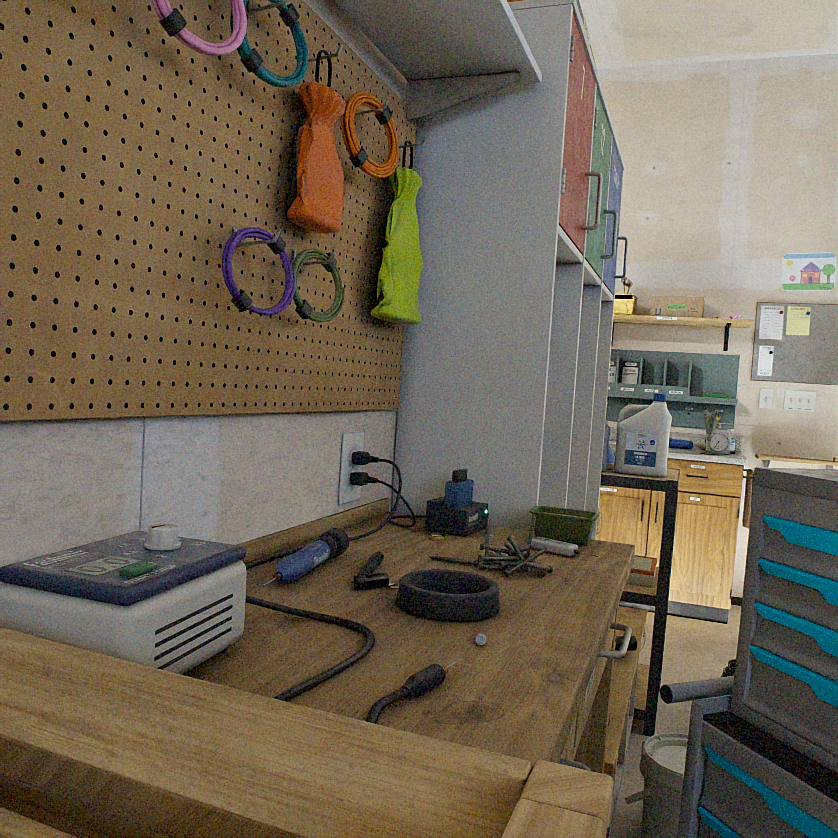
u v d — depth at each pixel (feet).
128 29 2.452
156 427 2.867
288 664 2.294
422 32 4.071
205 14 2.816
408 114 4.755
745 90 13.620
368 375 4.524
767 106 13.492
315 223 3.422
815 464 13.362
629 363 14.433
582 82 5.282
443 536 4.291
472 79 4.596
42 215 2.199
